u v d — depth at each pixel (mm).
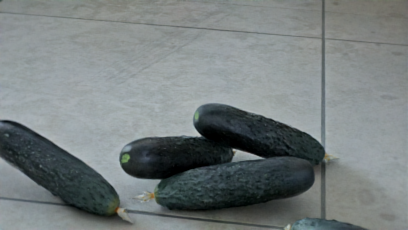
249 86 1180
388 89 1189
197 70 1228
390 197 910
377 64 1278
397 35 1406
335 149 1011
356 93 1171
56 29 1370
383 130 1064
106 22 1411
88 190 836
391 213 880
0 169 935
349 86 1194
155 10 1481
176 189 852
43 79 1175
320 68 1254
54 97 1120
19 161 864
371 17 1491
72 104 1102
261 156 934
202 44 1330
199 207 859
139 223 844
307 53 1310
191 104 1116
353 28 1431
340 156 994
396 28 1440
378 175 955
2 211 855
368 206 891
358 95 1165
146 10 1479
